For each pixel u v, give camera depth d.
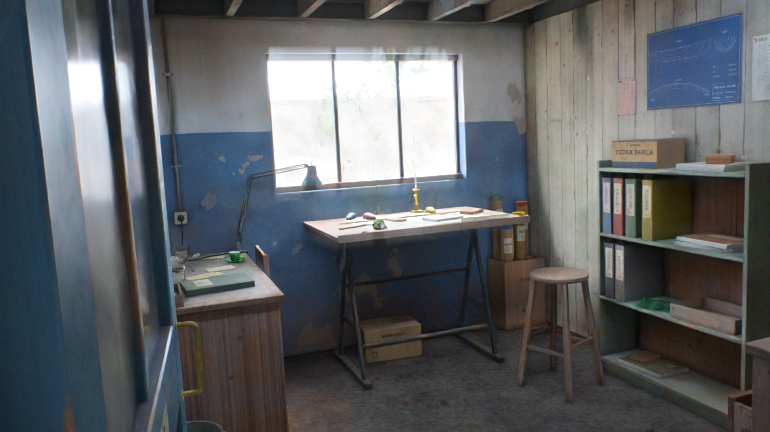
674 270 3.389
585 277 3.258
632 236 3.280
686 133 3.243
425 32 4.257
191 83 3.737
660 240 3.167
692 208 3.225
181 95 3.723
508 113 4.556
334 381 3.650
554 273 3.369
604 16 3.735
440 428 2.998
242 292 2.779
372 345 3.644
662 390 3.197
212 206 3.850
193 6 3.650
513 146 4.598
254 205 3.945
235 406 2.698
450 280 4.513
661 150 3.141
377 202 4.248
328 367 3.881
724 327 2.812
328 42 4.018
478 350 4.046
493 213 3.940
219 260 3.593
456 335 4.333
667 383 3.176
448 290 4.514
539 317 4.525
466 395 3.363
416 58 4.307
